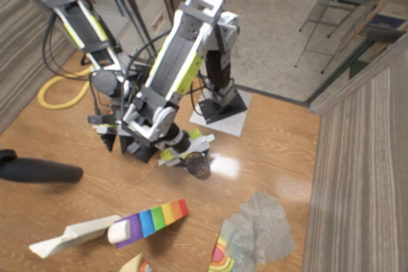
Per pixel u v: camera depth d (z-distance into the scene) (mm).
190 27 310
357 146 441
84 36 421
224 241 491
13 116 697
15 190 597
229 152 648
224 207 574
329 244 429
